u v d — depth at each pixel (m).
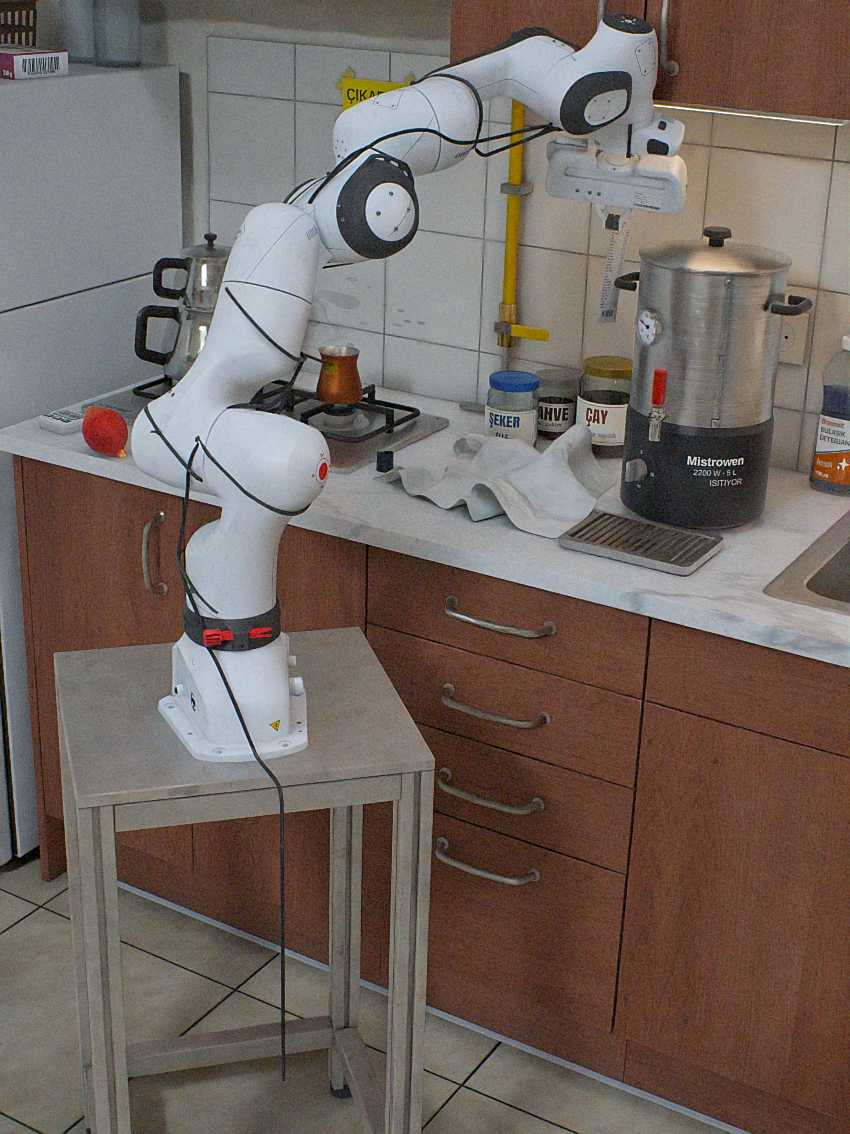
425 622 2.459
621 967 2.472
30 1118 2.522
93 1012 1.986
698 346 2.307
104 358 3.023
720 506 2.391
